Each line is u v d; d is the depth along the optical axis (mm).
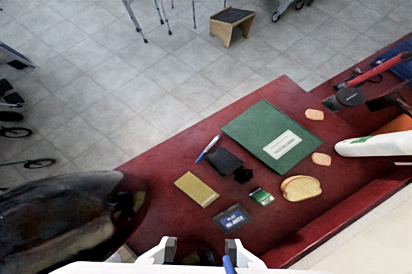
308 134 416
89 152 1299
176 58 1462
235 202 404
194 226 394
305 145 411
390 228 272
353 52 1460
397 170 397
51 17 1562
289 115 448
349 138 434
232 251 122
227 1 1583
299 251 333
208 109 1363
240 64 1445
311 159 424
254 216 398
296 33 1504
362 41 1482
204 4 1578
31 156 1296
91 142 1315
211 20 1339
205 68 1440
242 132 419
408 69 687
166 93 1395
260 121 424
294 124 422
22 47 1498
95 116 1359
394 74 734
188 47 1484
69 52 1483
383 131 633
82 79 1428
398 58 519
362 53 1457
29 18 1562
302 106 453
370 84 725
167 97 1388
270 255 365
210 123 446
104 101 1385
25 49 1493
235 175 417
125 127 1338
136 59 1463
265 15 1547
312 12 1549
